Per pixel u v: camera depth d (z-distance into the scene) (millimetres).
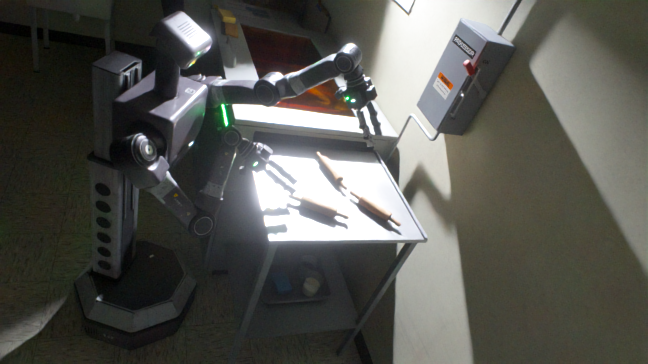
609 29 1110
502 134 1423
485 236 1472
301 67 2359
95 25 3613
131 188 1627
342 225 1531
